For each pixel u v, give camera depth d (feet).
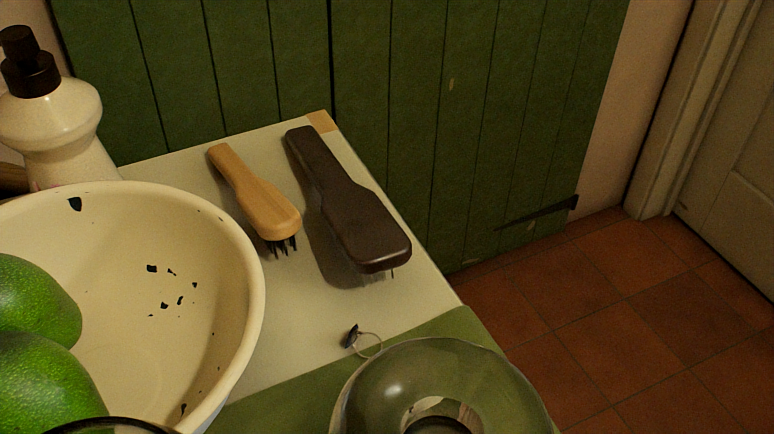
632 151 5.461
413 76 3.792
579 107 4.642
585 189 5.513
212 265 1.513
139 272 1.593
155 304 1.582
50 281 1.392
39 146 1.413
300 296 1.638
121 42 2.925
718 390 4.662
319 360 1.517
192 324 1.541
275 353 1.528
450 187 4.575
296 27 3.260
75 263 1.569
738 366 4.796
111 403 1.424
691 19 4.606
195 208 1.469
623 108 5.027
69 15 2.757
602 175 5.491
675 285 5.287
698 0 4.508
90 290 1.583
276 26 3.209
